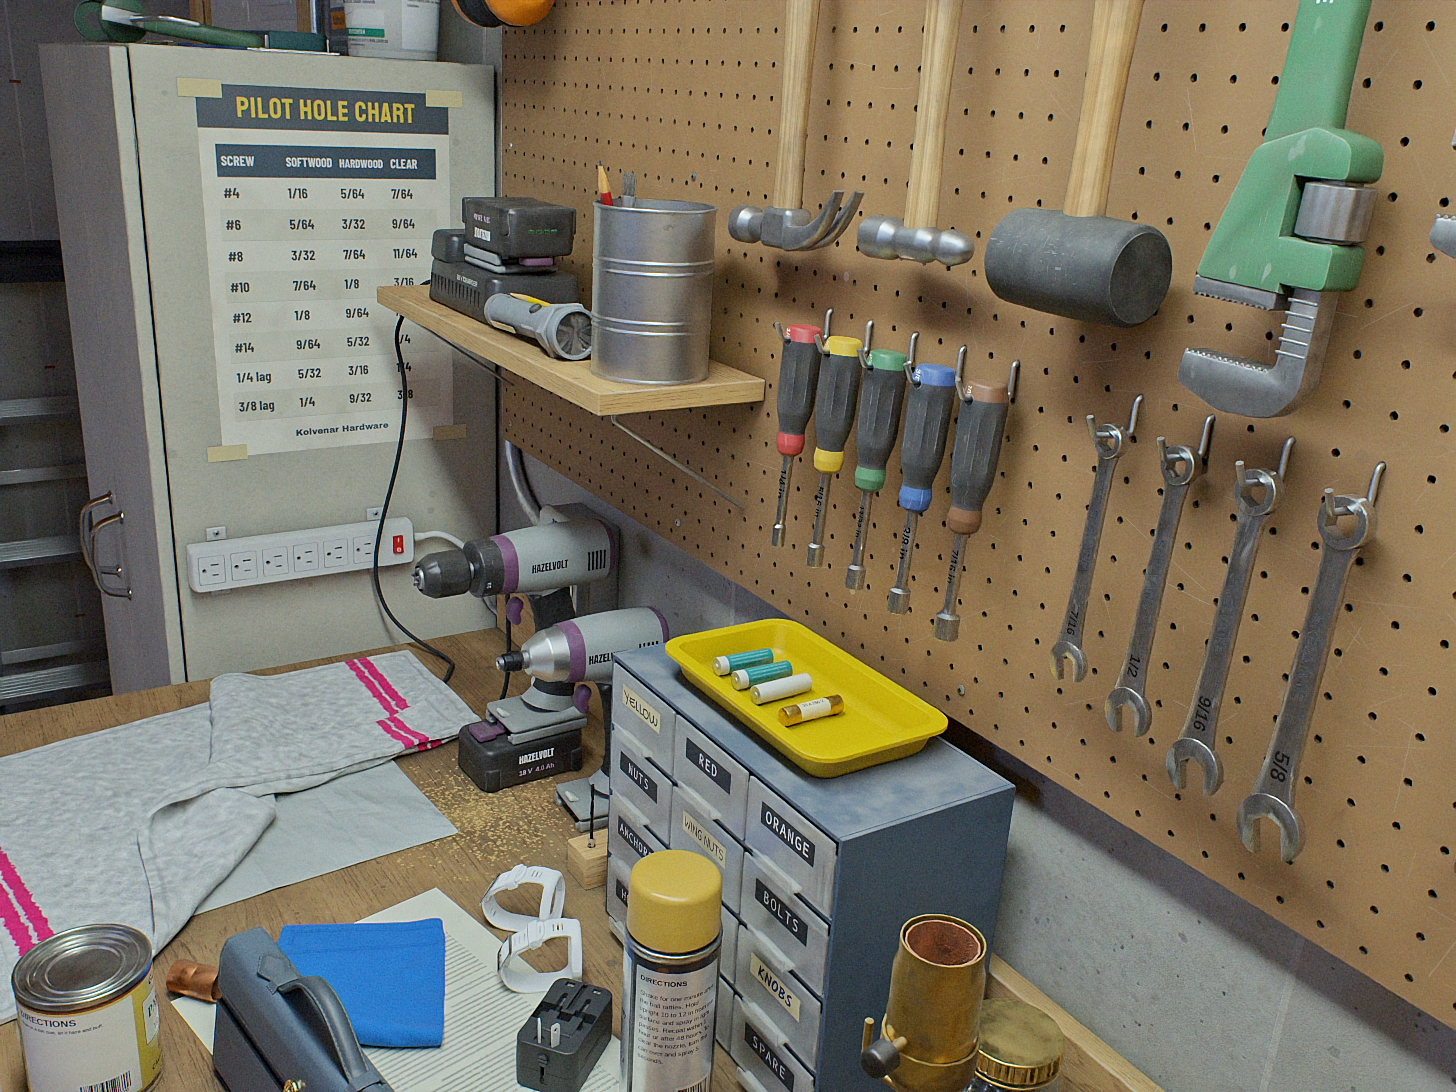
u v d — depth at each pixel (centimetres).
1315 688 65.9
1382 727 65.8
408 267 153.8
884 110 91.7
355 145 146.2
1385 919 67.1
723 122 109.2
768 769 88.7
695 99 112.4
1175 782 73.5
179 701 146.3
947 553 92.4
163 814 120.9
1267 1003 77.2
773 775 88.0
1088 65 70.0
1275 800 68.3
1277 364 63.0
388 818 125.6
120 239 141.3
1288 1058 76.4
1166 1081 84.8
